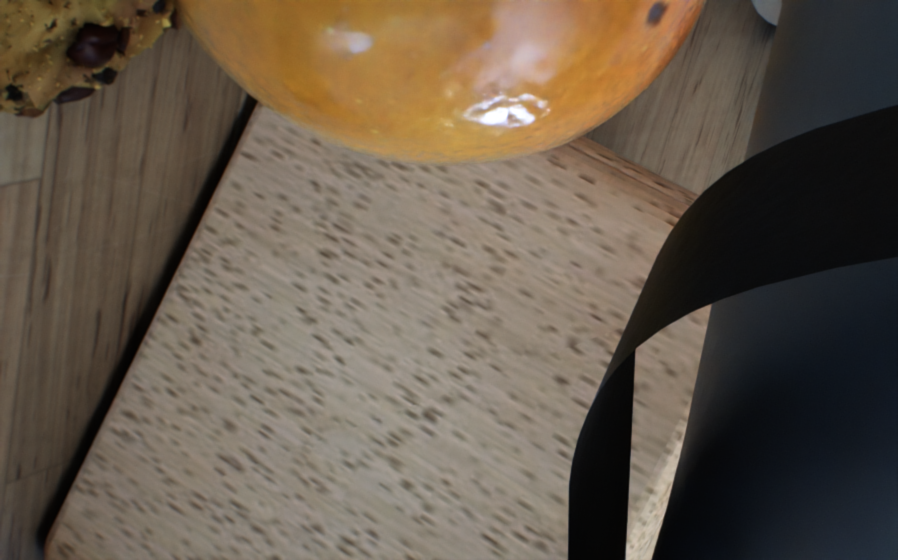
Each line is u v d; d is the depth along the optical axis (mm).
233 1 210
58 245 286
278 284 299
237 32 213
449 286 285
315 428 293
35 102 255
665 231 270
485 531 278
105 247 295
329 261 295
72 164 279
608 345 272
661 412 267
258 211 302
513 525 276
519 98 214
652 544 274
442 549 280
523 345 278
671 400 267
